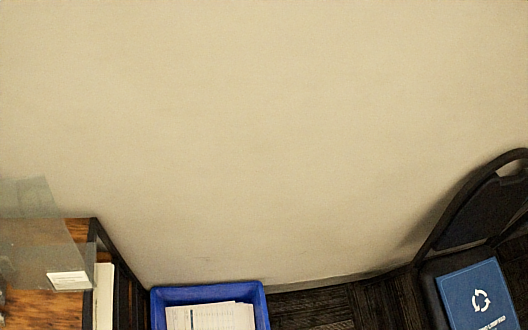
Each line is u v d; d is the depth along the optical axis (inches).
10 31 12.99
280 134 22.89
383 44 17.83
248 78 18.73
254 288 47.31
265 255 39.70
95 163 22.35
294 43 17.23
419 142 25.97
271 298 52.45
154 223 30.12
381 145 25.52
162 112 19.73
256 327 47.53
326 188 29.34
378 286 54.97
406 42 17.82
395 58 18.74
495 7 15.76
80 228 26.32
